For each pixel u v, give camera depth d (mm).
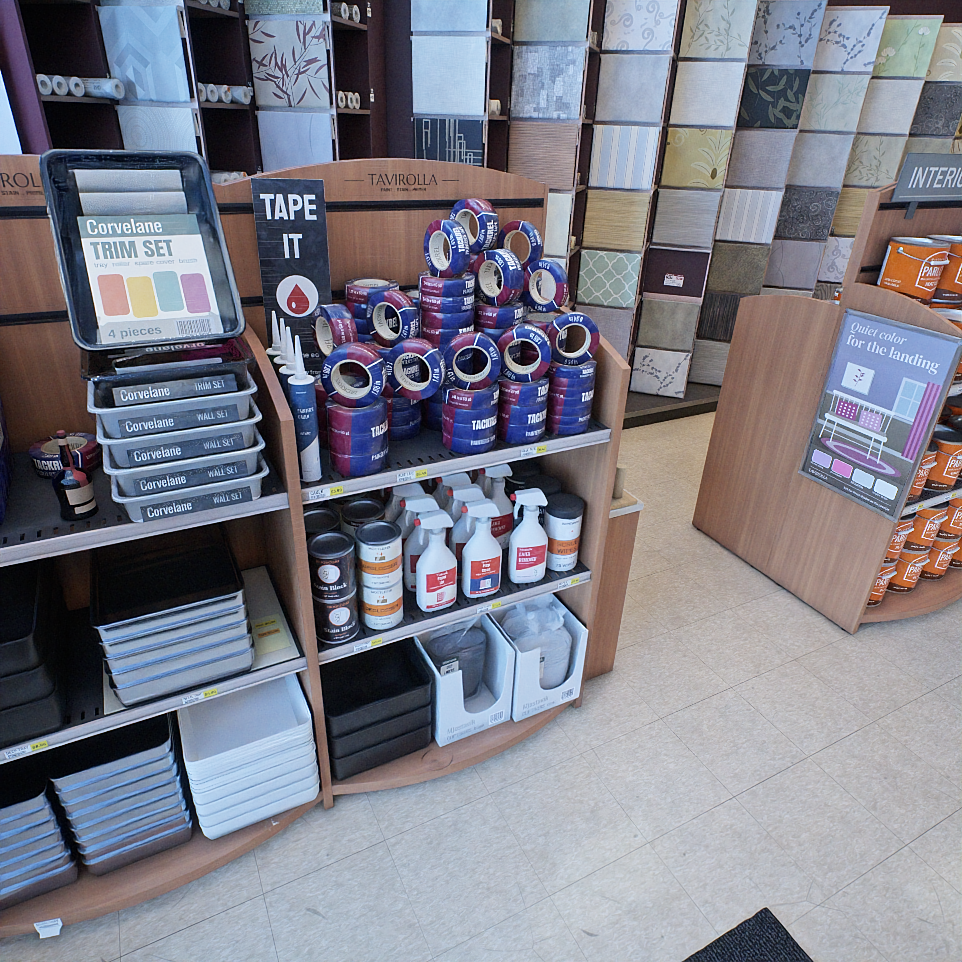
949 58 4186
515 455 1561
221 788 1522
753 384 2650
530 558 1764
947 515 2513
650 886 1628
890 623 2542
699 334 4363
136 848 1508
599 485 1756
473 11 2726
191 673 1401
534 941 1509
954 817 1822
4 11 2106
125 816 1461
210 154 2818
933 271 2086
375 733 1722
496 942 1505
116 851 1491
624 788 1867
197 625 1358
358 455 1376
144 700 1387
